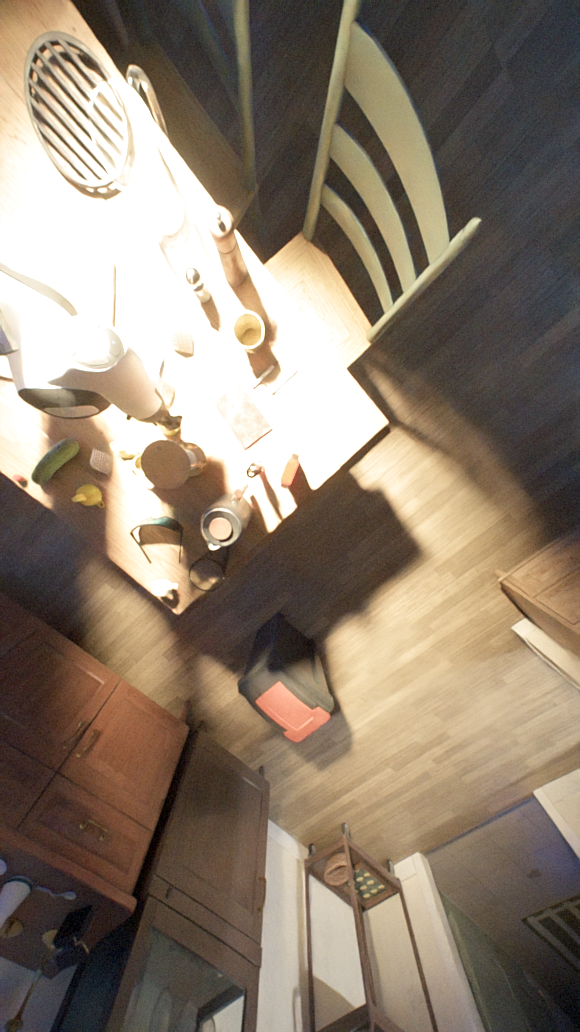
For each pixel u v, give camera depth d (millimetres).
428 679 1942
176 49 1140
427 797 2249
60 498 846
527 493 1581
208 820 1629
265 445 798
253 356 736
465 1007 1876
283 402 765
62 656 1569
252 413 768
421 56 1138
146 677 1961
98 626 1850
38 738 1286
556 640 1594
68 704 1441
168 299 704
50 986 1274
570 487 1570
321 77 1151
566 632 1309
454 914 2379
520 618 1801
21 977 1243
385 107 546
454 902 2570
